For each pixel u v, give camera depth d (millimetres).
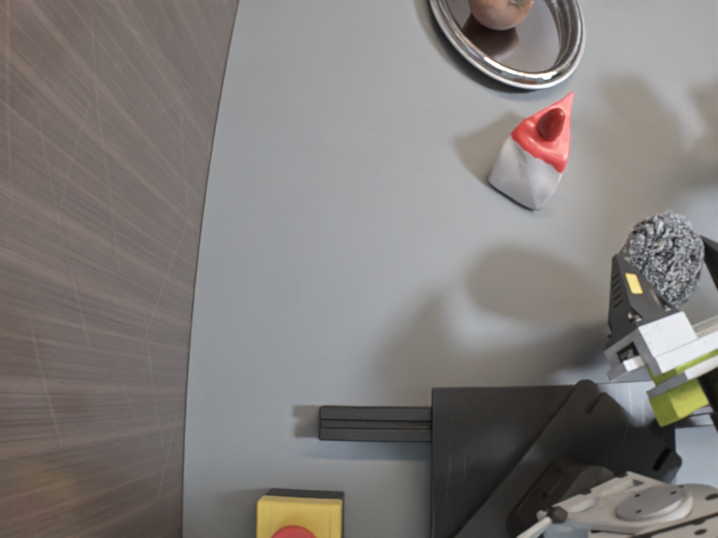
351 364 443
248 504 409
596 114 509
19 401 209
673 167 492
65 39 238
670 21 549
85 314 275
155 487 358
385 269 466
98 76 277
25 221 218
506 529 359
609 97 516
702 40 542
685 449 413
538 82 493
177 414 413
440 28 542
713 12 556
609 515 250
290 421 429
